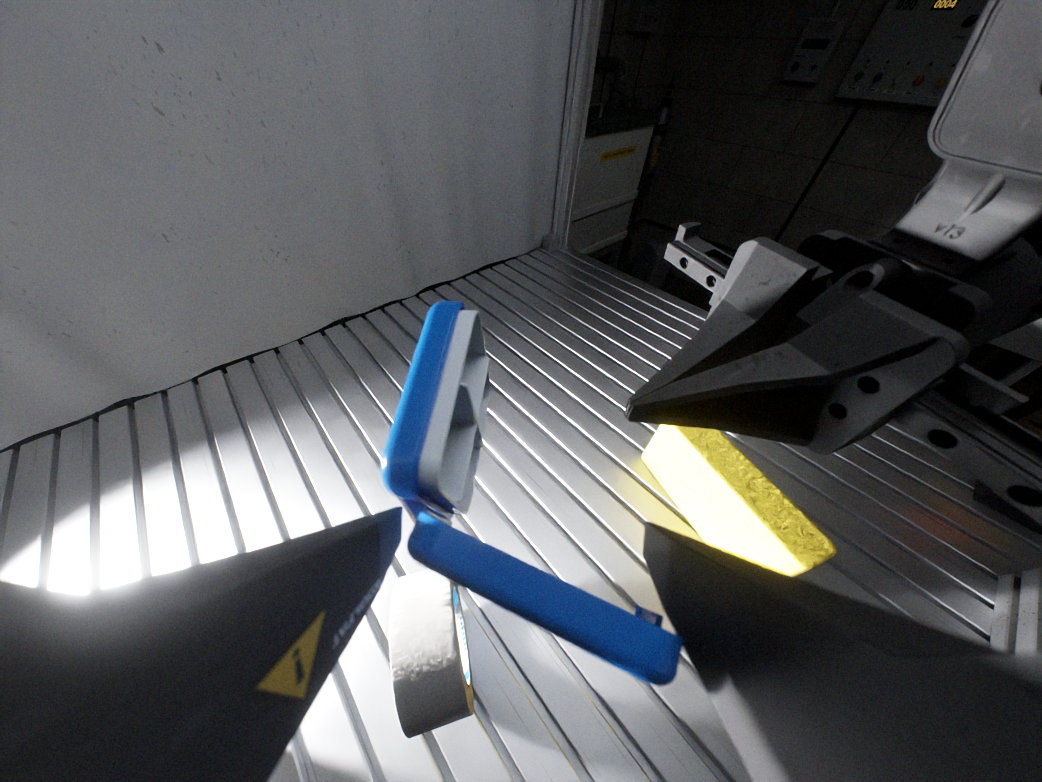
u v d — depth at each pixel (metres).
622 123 1.196
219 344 0.579
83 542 0.390
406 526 0.410
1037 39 0.076
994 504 0.436
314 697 0.059
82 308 0.443
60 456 0.467
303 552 0.056
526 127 0.712
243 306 0.564
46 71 0.335
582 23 0.641
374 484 0.447
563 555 0.391
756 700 0.053
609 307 0.753
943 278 0.101
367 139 0.542
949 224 0.108
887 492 0.453
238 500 0.428
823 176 1.820
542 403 0.552
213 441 0.503
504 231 0.846
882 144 1.618
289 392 0.558
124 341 0.489
